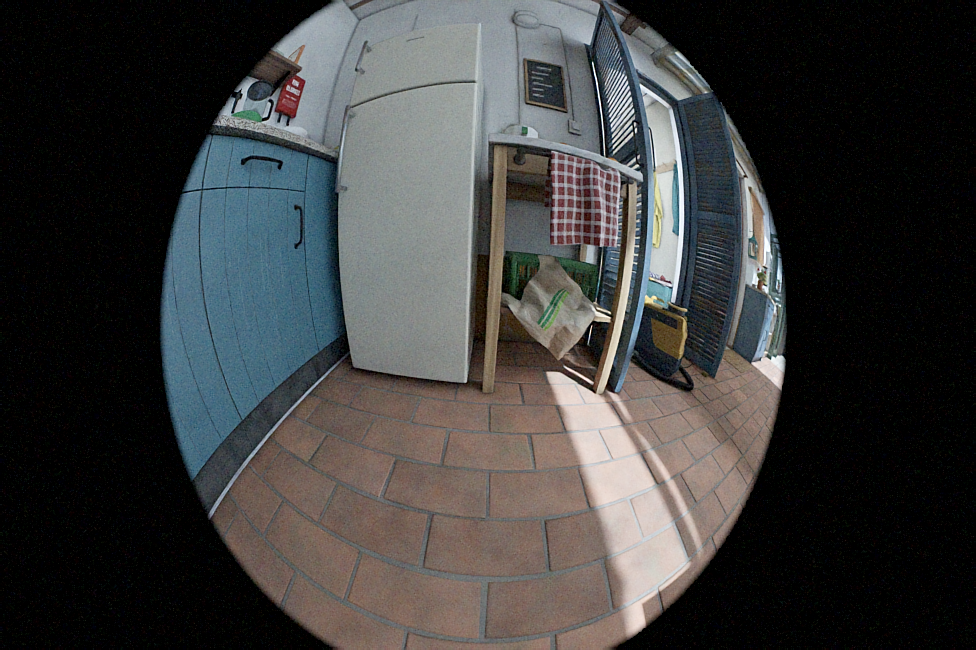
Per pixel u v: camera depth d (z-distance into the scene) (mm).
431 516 377
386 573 228
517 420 689
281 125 500
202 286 164
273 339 453
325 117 829
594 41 444
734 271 520
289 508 262
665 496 302
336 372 854
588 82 691
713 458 300
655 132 1143
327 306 749
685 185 839
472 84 456
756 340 647
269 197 347
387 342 776
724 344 645
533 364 1039
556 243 562
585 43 532
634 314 683
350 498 367
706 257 786
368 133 525
